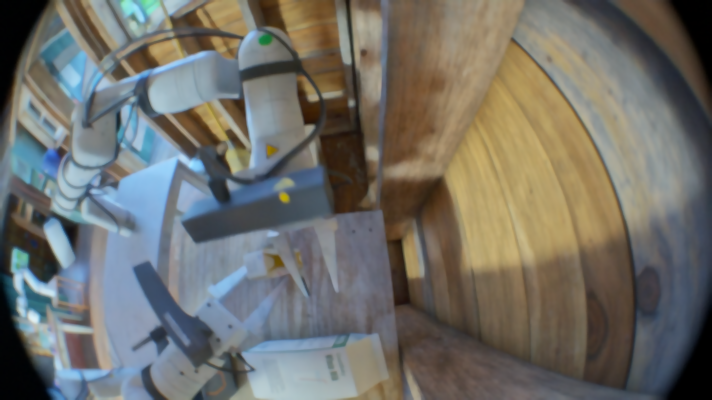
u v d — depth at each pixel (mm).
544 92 140
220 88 209
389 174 445
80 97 525
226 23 702
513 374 146
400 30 163
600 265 91
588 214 110
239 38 184
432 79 224
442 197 493
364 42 519
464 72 211
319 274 407
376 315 370
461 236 400
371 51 551
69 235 1354
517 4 112
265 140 215
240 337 217
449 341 340
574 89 101
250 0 574
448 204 459
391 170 430
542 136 160
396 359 331
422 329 479
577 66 88
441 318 533
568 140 125
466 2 126
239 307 381
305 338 352
